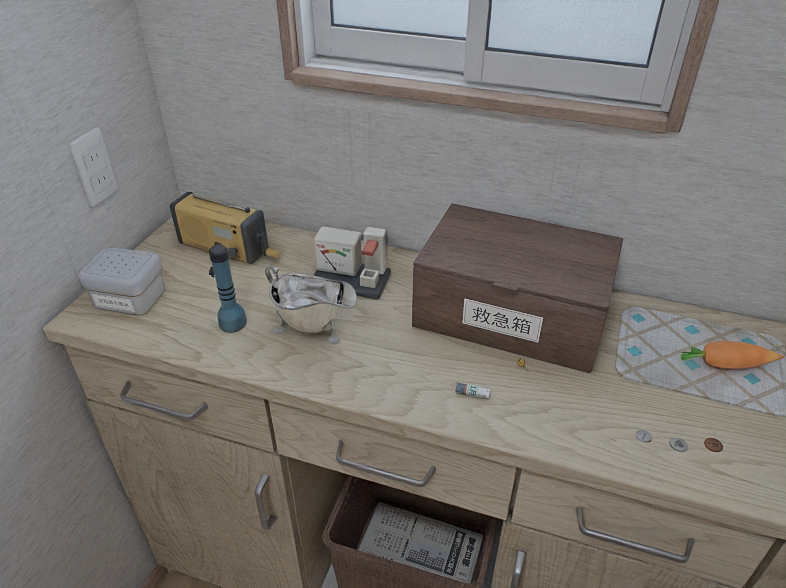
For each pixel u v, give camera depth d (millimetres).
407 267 1174
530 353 984
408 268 1171
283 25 1030
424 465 955
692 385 942
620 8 894
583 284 925
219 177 1277
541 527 954
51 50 960
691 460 841
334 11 1064
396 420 891
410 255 1204
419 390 935
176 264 1176
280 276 1018
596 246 1002
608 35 920
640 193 1017
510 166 1061
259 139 1191
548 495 904
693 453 850
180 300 1094
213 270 978
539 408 910
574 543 953
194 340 1016
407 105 1055
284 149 1186
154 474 1255
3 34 879
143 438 1182
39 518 1136
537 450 852
